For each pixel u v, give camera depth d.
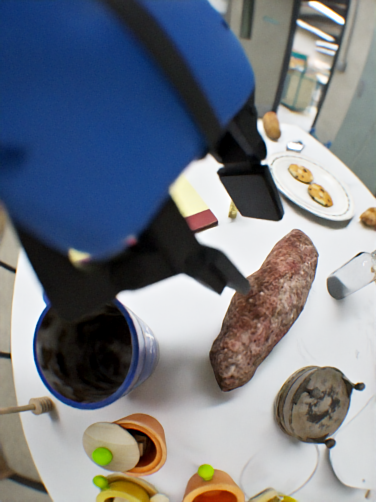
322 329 0.183
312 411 0.111
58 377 0.090
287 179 0.316
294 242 0.176
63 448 0.103
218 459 0.114
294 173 0.317
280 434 0.124
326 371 0.130
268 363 0.168
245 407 0.145
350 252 0.240
